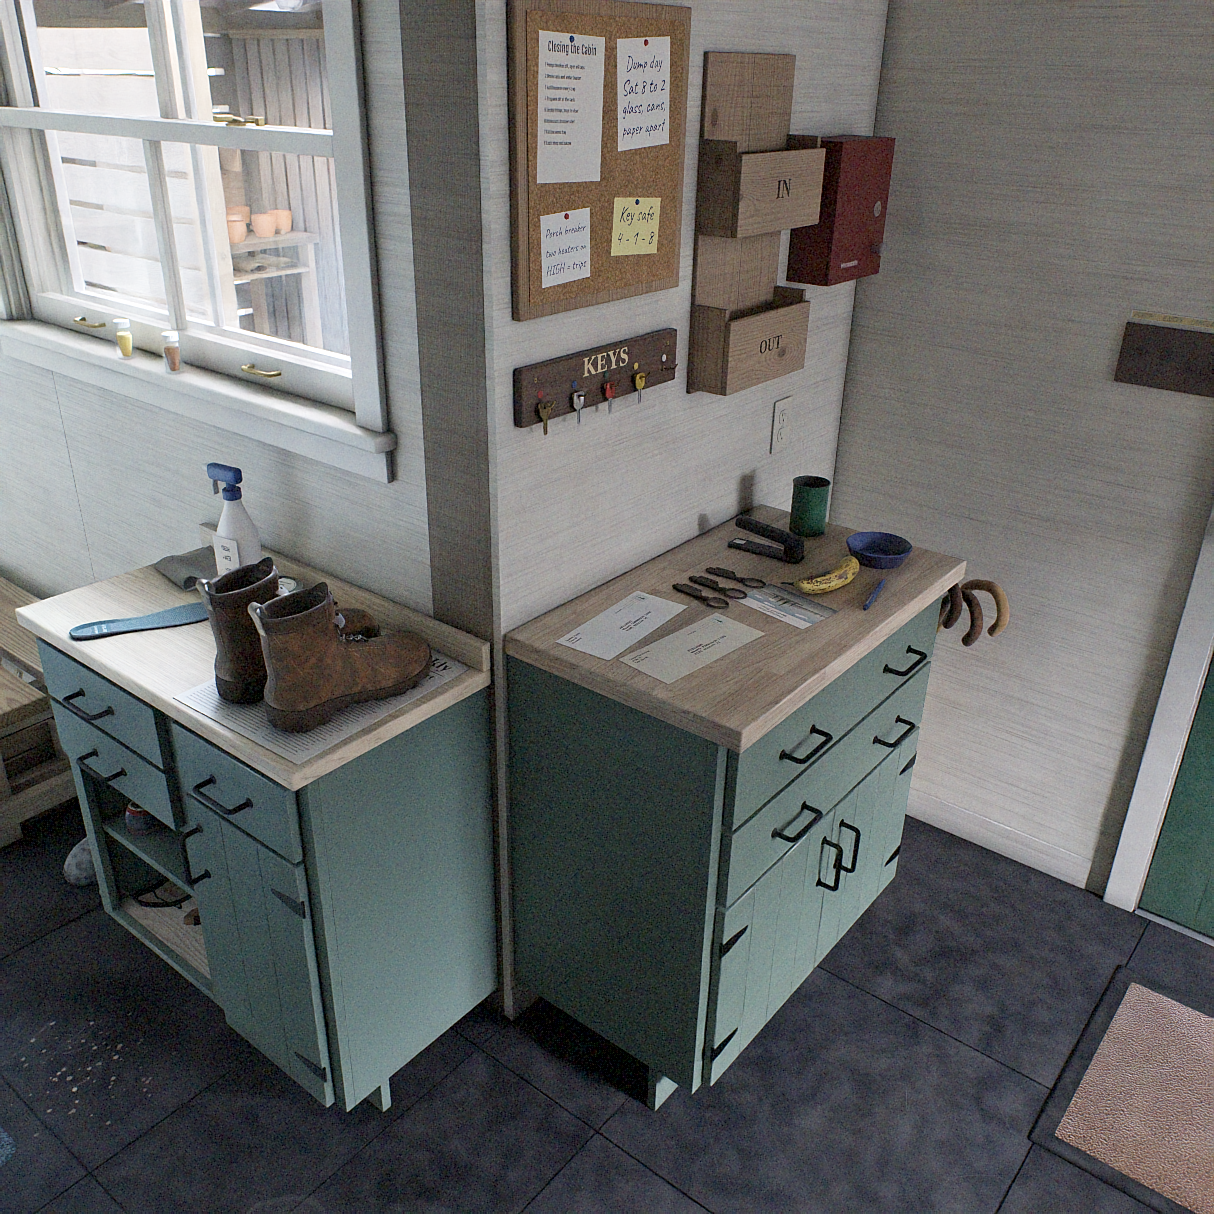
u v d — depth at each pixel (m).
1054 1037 2.175
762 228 1.908
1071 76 2.031
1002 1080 2.080
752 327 1.977
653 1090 1.986
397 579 1.936
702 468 2.150
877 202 2.194
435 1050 2.118
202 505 2.270
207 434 2.166
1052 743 2.502
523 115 1.494
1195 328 2.042
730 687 1.668
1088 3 1.976
